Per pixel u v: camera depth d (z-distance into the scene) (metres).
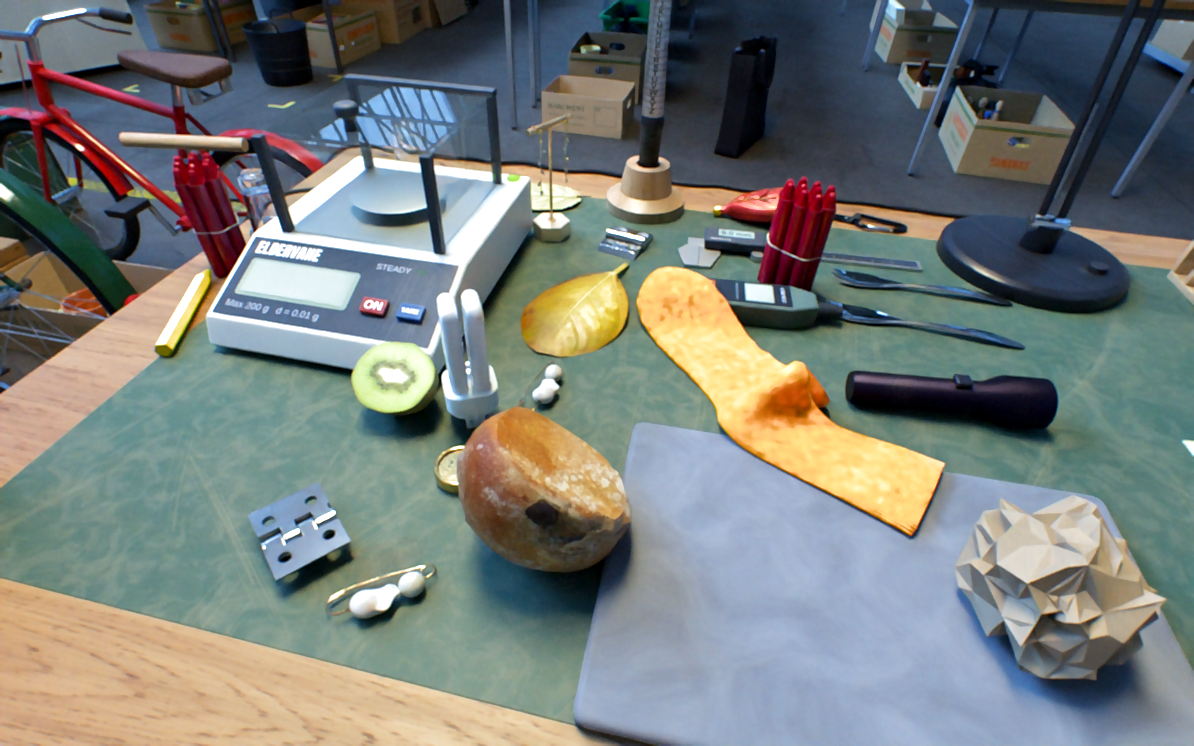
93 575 0.341
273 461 0.407
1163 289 0.602
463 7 4.879
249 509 0.377
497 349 0.503
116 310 1.088
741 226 0.678
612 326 0.521
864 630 0.317
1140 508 0.396
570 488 0.310
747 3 5.672
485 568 0.351
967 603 0.330
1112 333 0.543
